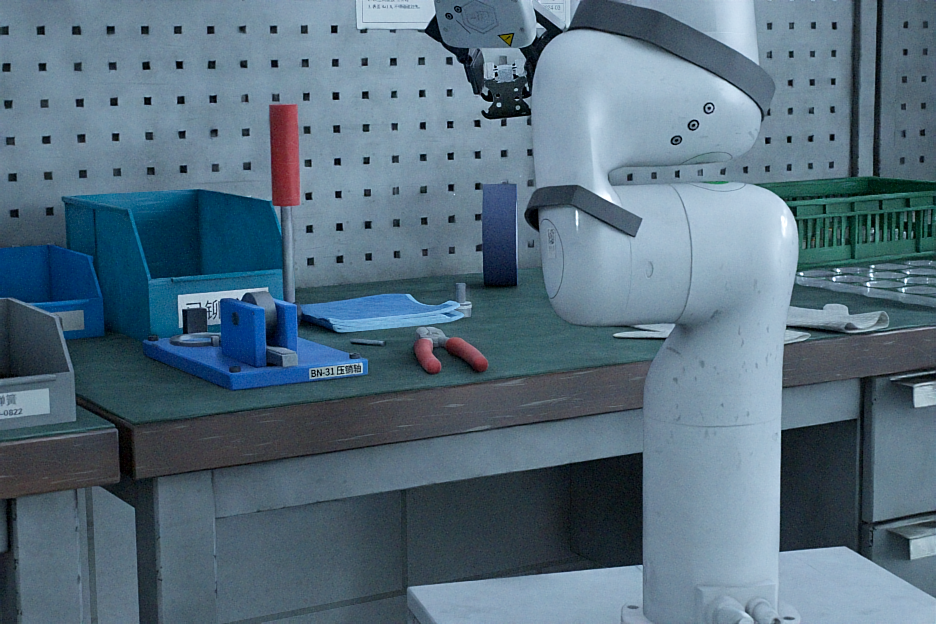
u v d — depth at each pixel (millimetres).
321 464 1439
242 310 1465
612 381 1537
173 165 1936
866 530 1754
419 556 2203
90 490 1969
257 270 1789
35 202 1862
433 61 2086
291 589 2115
